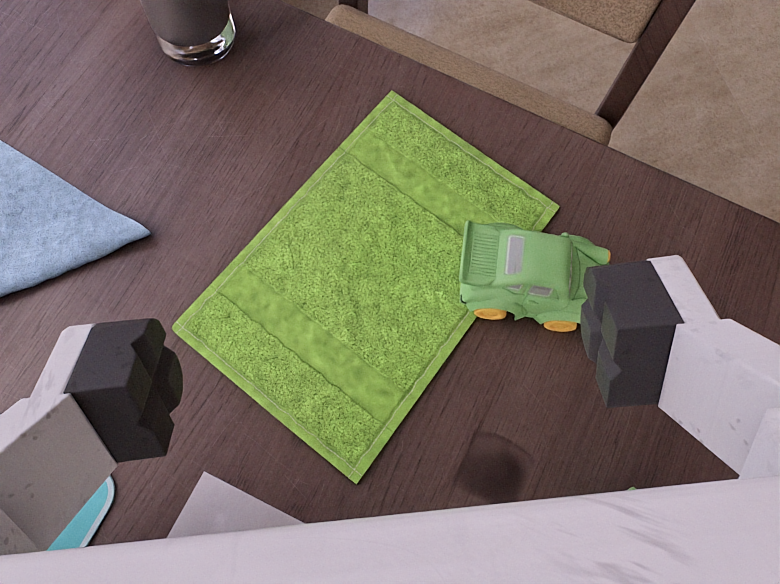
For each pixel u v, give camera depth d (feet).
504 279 1.516
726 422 0.308
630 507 0.213
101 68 1.828
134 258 1.667
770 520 0.203
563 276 1.507
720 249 1.772
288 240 1.692
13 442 0.297
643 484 1.572
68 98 1.793
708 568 0.194
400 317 1.647
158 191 1.726
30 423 0.305
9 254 1.631
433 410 1.596
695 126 4.792
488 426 1.592
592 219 1.776
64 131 1.763
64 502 0.331
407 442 1.569
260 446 1.546
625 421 1.615
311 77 1.859
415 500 1.530
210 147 1.774
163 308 1.633
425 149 1.795
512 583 0.197
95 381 0.324
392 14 4.933
